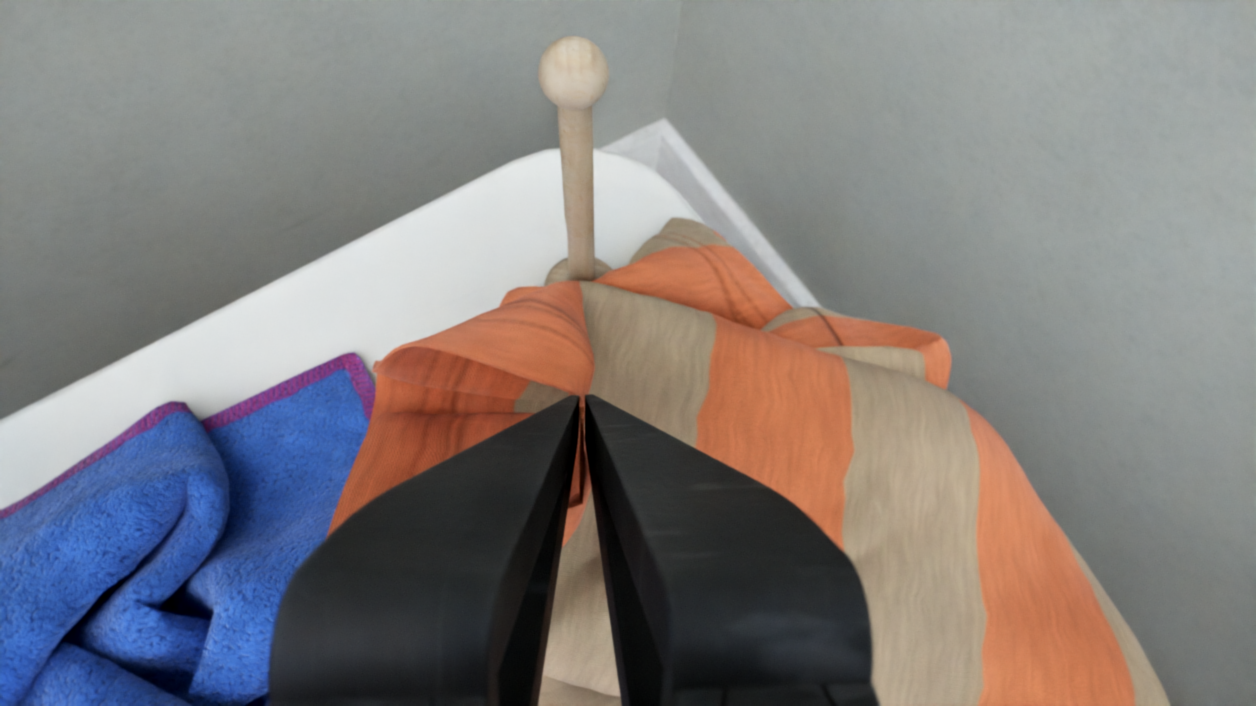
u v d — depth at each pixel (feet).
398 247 0.760
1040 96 1.217
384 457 0.561
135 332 1.783
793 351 0.669
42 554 0.523
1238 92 0.969
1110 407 1.417
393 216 2.002
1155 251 1.180
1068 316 1.396
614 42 1.953
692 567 0.241
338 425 0.667
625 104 2.206
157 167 1.457
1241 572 1.346
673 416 0.623
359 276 0.743
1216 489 1.304
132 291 1.675
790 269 2.194
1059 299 1.394
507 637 0.250
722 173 2.254
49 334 1.634
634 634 0.350
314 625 0.217
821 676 0.232
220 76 1.381
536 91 1.932
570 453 0.433
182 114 1.398
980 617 0.613
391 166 1.843
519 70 1.833
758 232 2.242
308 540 0.575
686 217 0.806
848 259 1.917
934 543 0.626
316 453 0.655
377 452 0.561
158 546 0.591
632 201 0.809
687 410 0.626
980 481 0.671
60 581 0.515
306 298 0.728
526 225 0.784
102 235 1.509
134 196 1.480
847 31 1.516
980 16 1.238
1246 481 1.245
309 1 1.365
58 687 0.501
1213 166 1.042
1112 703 0.596
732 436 0.625
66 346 1.691
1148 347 1.279
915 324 1.812
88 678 0.504
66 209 1.415
